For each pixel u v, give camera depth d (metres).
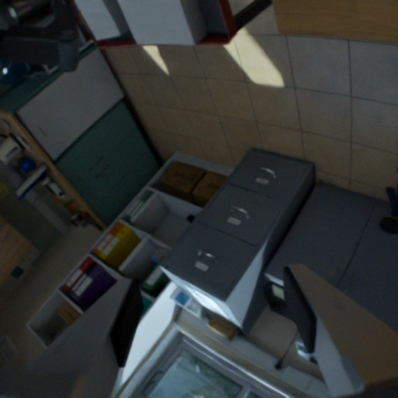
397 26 0.383
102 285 2.349
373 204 1.737
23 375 0.059
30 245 2.618
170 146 2.904
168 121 2.596
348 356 0.056
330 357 0.066
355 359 0.055
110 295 0.098
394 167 1.547
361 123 1.488
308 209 1.871
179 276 1.724
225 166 2.598
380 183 1.697
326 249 1.669
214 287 1.615
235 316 1.706
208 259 1.736
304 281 0.094
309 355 1.535
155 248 2.454
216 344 2.008
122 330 0.084
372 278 1.475
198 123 2.369
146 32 0.673
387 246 1.549
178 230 2.697
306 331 0.079
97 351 0.070
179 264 1.774
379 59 1.174
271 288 1.805
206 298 1.704
